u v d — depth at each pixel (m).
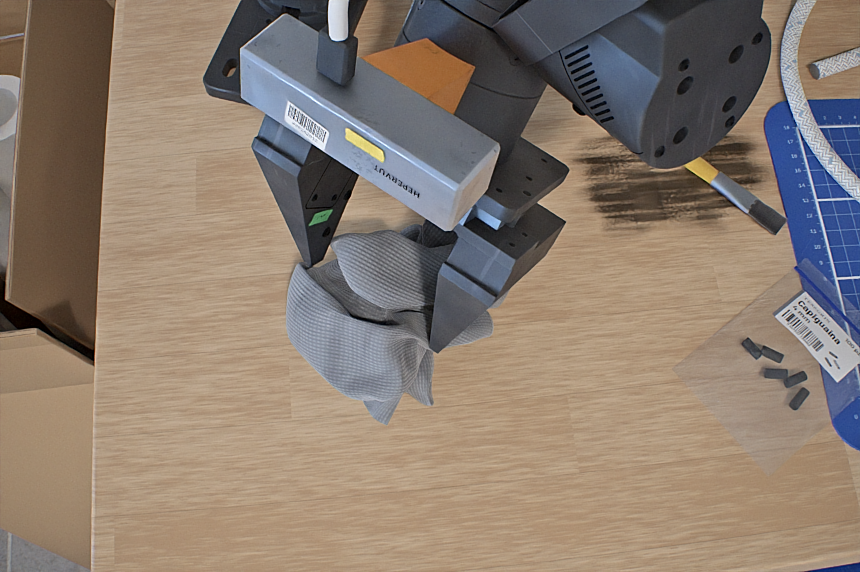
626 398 0.503
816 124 0.557
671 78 0.293
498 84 0.363
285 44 0.322
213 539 0.476
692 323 0.520
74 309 0.590
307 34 0.326
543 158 0.420
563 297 0.527
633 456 0.490
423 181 0.308
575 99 0.328
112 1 0.740
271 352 0.516
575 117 0.575
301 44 0.323
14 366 0.552
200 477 0.489
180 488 0.486
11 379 0.586
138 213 0.552
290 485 0.487
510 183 0.383
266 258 0.539
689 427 0.496
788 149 0.561
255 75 0.323
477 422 0.499
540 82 0.373
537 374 0.509
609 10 0.282
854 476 0.483
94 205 0.643
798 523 0.474
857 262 0.530
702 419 0.498
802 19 0.593
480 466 0.489
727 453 0.490
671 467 0.487
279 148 0.404
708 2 0.278
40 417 0.692
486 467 0.489
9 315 1.105
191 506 0.482
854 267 0.529
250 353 0.516
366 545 0.474
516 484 0.485
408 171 0.309
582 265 0.535
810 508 0.477
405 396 0.505
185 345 0.518
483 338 0.518
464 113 0.368
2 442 0.734
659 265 0.534
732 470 0.486
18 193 0.557
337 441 0.496
